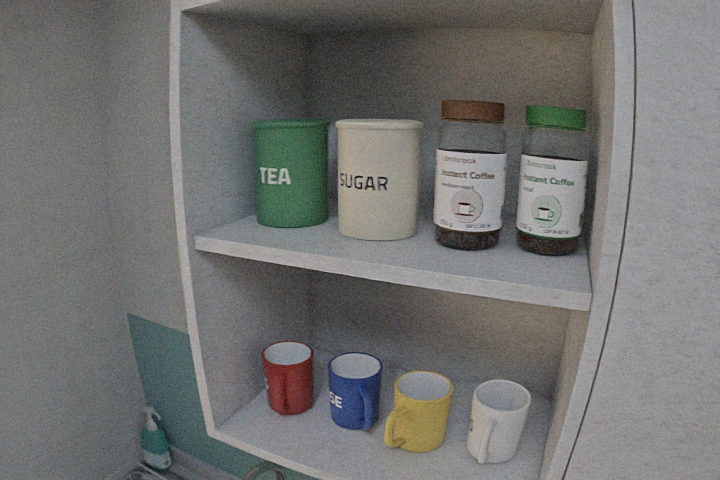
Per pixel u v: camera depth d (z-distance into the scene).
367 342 0.858
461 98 0.676
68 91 0.938
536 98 0.629
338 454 0.612
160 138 0.975
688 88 0.298
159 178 1.005
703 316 0.335
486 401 0.628
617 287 0.368
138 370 1.240
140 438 1.274
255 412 0.702
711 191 0.310
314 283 0.873
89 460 1.079
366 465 0.589
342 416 0.660
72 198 1.006
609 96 0.367
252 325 0.721
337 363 0.699
